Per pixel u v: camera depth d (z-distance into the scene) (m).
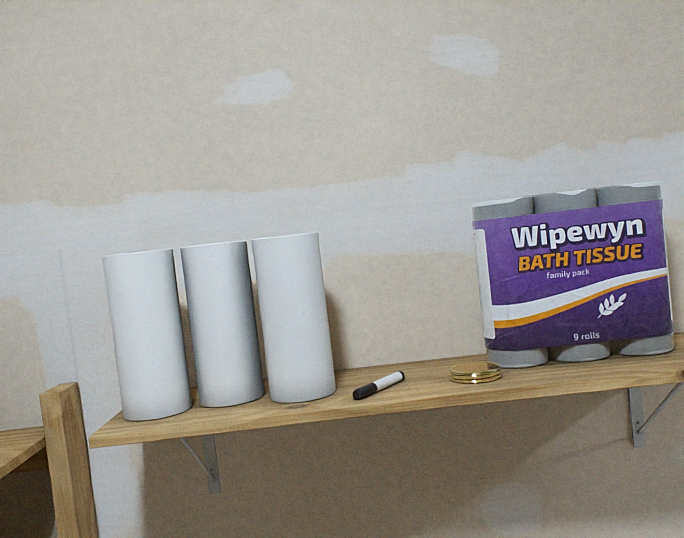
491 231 1.165
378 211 1.317
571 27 1.296
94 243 1.319
